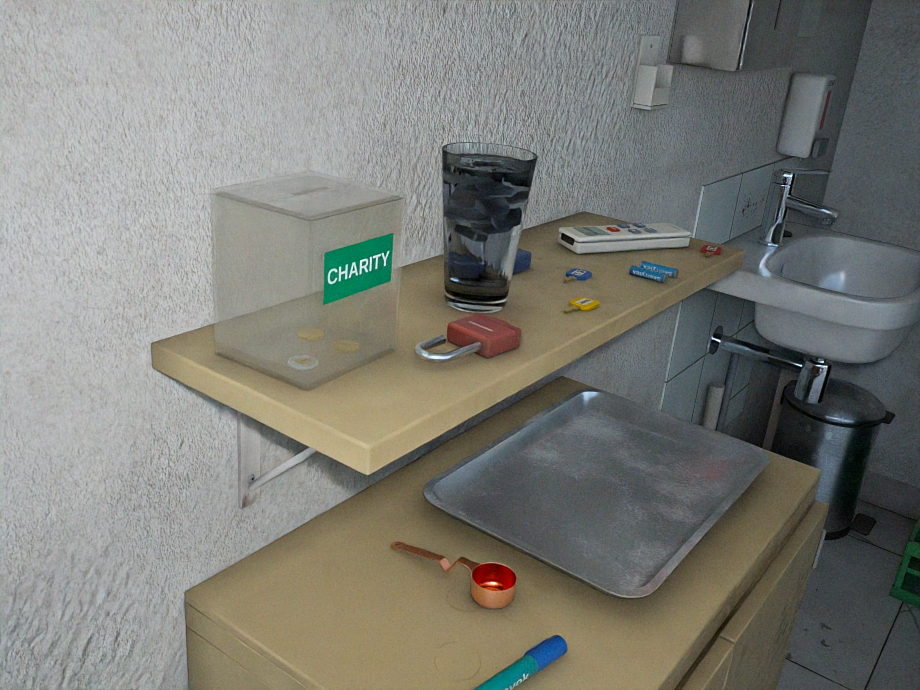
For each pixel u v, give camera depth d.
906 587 2.145
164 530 0.784
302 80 0.759
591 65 1.153
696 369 1.888
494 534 0.908
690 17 1.292
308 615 0.807
